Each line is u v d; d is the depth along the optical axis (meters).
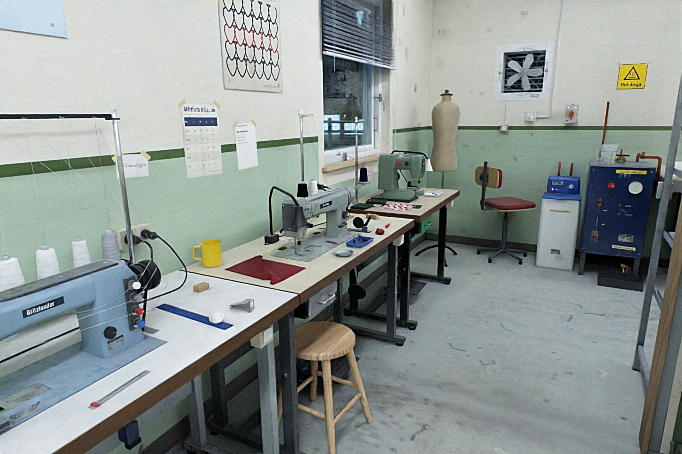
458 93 4.417
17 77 1.224
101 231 1.492
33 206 1.294
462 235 4.715
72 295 1.014
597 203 3.542
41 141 1.296
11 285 1.120
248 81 2.062
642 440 1.777
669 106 3.677
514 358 2.511
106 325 1.091
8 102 1.211
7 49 1.196
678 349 1.656
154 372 1.039
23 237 1.279
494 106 4.292
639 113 3.780
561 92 4.009
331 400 1.743
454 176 4.616
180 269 1.740
